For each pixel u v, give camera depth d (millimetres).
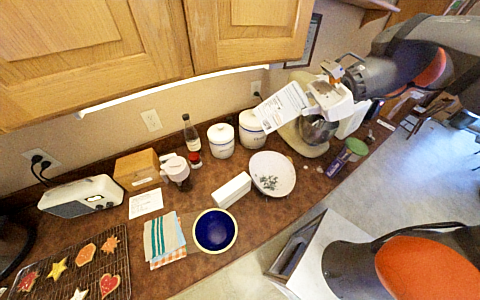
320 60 923
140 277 377
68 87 192
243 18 267
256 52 334
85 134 497
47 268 363
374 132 897
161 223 491
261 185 618
